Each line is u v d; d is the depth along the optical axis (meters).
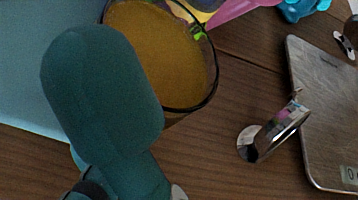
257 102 0.436
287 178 0.395
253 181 0.358
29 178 0.190
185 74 0.231
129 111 0.067
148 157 0.071
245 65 0.459
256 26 0.524
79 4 0.318
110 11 0.211
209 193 0.310
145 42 0.220
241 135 0.384
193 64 0.241
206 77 0.243
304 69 0.516
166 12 0.249
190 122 0.346
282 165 0.402
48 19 0.280
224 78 0.419
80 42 0.064
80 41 0.064
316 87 0.512
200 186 0.308
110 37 0.069
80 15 0.312
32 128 0.214
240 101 0.416
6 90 0.212
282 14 0.590
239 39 0.480
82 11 0.317
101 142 0.063
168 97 0.210
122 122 0.065
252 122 0.410
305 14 0.624
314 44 0.615
